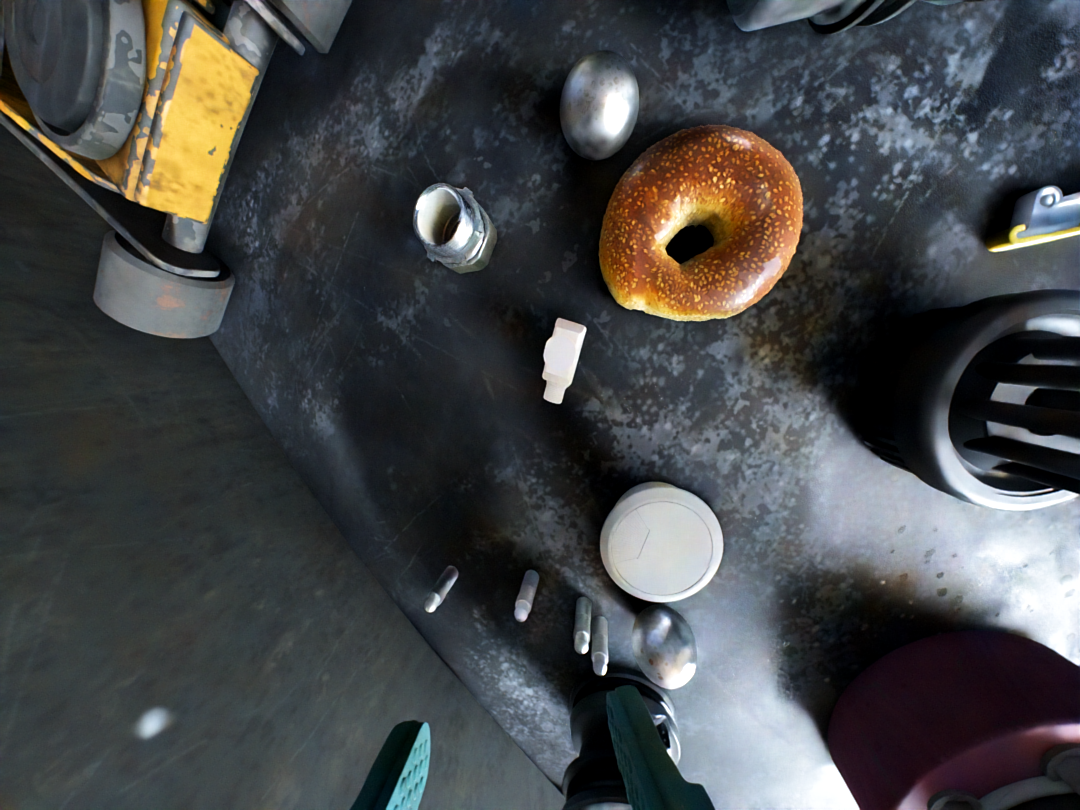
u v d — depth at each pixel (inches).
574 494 7.35
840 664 6.55
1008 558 5.42
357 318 7.95
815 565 6.35
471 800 7.23
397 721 7.20
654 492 5.95
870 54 4.74
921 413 4.25
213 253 8.88
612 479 7.09
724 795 7.86
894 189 4.99
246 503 7.57
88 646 4.33
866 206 5.14
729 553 6.75
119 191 6.16
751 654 7.01
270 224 8.17
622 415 6.82
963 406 4.08
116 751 3.98
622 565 6.30
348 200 7.48
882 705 5.77
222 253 8.79
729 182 4.68
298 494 8.89
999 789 4.48
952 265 4.96
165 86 5.21
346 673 7.04
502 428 7.49
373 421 8.35
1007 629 5.61
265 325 8.79
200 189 6.64
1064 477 3.35
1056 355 3.41
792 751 7.18
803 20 4.88
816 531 6.24
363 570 9.10
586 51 5.77
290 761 5.35
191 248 7.29
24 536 4.41
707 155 4.67
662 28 5.40
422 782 2.79
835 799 7.12
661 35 5.43
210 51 5.35
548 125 6.17
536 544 7.80
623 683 7.53
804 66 5.00
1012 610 5.54
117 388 6.61
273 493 8.30
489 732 8.79
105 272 6.30
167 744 4.38
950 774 4.65
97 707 4.07
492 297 7.04
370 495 8.82
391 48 6.61
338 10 6.12
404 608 9.30
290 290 8.35
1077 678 4.61
